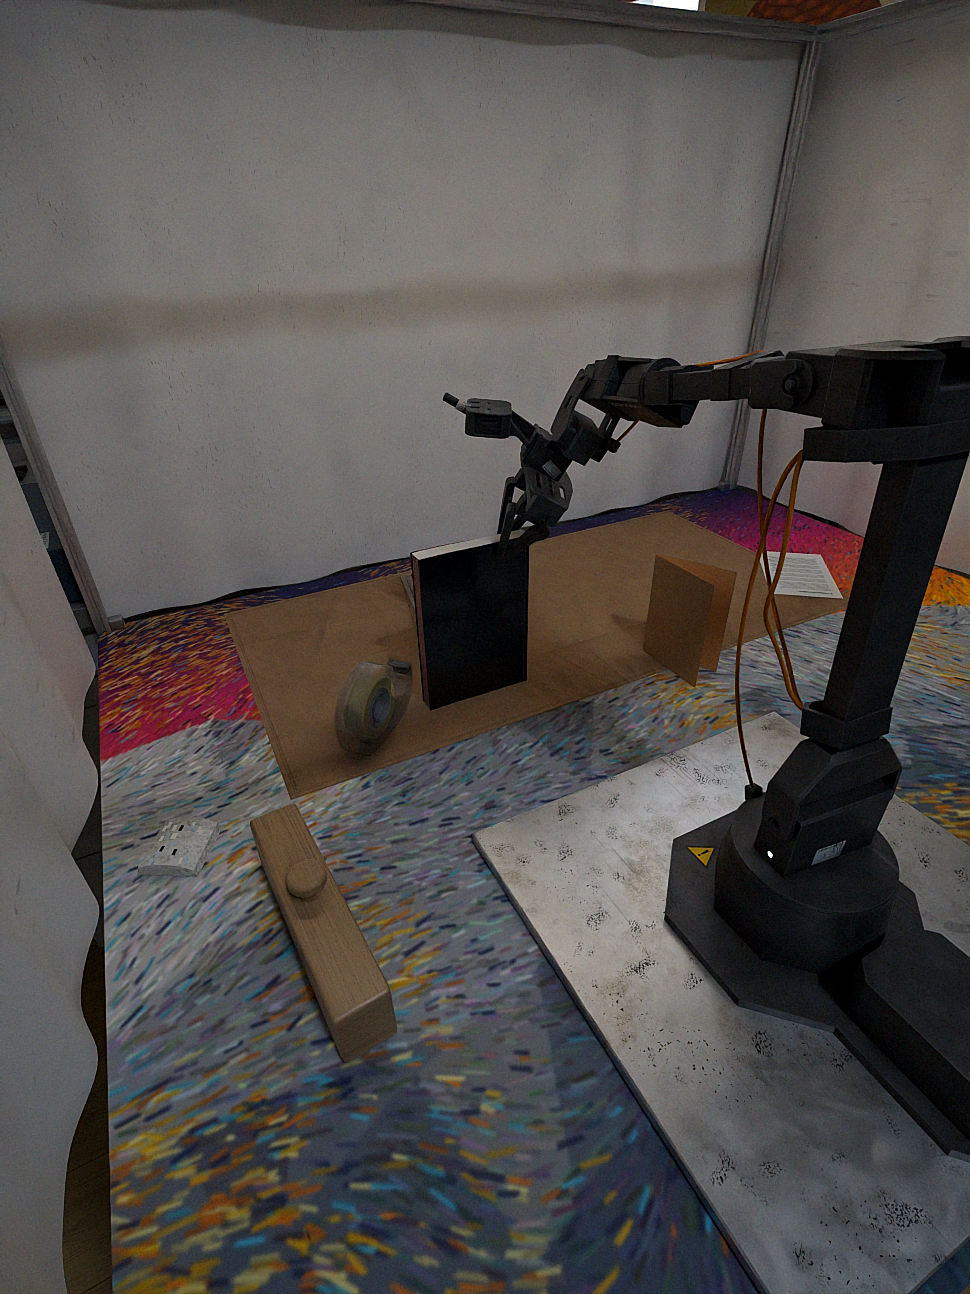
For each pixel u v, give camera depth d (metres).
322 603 1.086
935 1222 0.392
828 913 0.480
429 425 1.126
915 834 0.638
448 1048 0.494
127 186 0.811
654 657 0.924
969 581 1.098
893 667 0.437
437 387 1.103
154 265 0.861
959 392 0.347
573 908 0.578
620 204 1.098
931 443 0.352
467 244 1.022
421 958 0.555
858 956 0.513
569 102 0.992
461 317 1.069
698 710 0.827
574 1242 0.398
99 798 1.276
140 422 0.936
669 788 0.697
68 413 0.903
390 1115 0.458
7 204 0.779
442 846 0.655
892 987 0.458
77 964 0.544
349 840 0.664
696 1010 0.501
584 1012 0.507
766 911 0.505
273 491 1.062
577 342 1.182
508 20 0.911
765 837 0.512
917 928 0.495
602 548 1.243
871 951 0.523
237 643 0.987
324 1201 0.418
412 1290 0.382
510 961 0.551
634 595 1.084
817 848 0.498
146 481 0.980
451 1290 0.382
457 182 0.974
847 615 0.424
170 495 0.999
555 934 0.557
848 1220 0.394
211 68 0.794
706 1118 0.441
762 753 0.740
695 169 1.130
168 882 0.627
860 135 1.089
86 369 0.889
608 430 0.687
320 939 0.506
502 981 0.537
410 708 0.843
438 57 0.892
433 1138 0.445
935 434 0.351
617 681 0.882
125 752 0.786
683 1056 0.474
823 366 0.374
